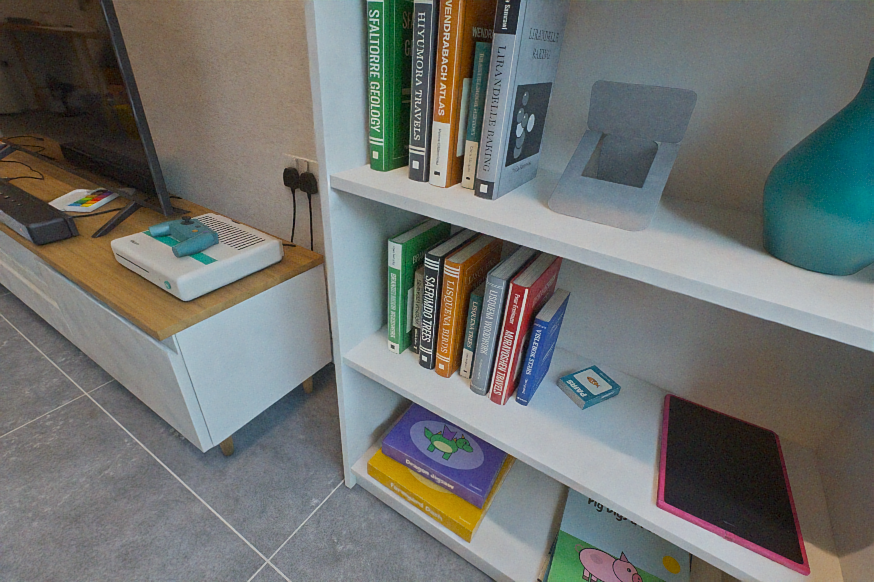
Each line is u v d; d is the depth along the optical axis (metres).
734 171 0.565
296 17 0.881
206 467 1.014
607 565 0.785
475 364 0.685
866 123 0.360
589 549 0.808
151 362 0.836
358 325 0.782
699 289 0.387
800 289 0.384
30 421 1.091
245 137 1.143
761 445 0.647
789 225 0.410
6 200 1.019
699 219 0.536
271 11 0.911
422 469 0.870
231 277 0.857
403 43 0.559
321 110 0.540
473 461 0.874
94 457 1.015
